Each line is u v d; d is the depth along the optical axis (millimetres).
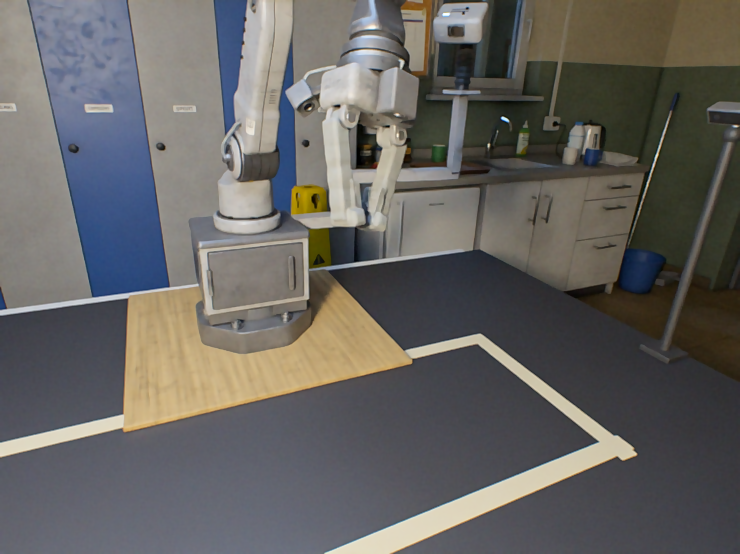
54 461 635
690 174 3346
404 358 873
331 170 409
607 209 2813
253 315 895
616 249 3051
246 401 753
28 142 1695
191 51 1797
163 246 2033
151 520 555
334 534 544
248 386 781
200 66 1827
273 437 687
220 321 874
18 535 534
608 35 3125
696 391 824
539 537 549
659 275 3565
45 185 1762
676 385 838
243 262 843
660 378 857
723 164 788
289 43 649
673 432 724
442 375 844
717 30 3081
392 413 744
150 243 1988
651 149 3580
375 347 906
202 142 1928
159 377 798
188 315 1005
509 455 668
